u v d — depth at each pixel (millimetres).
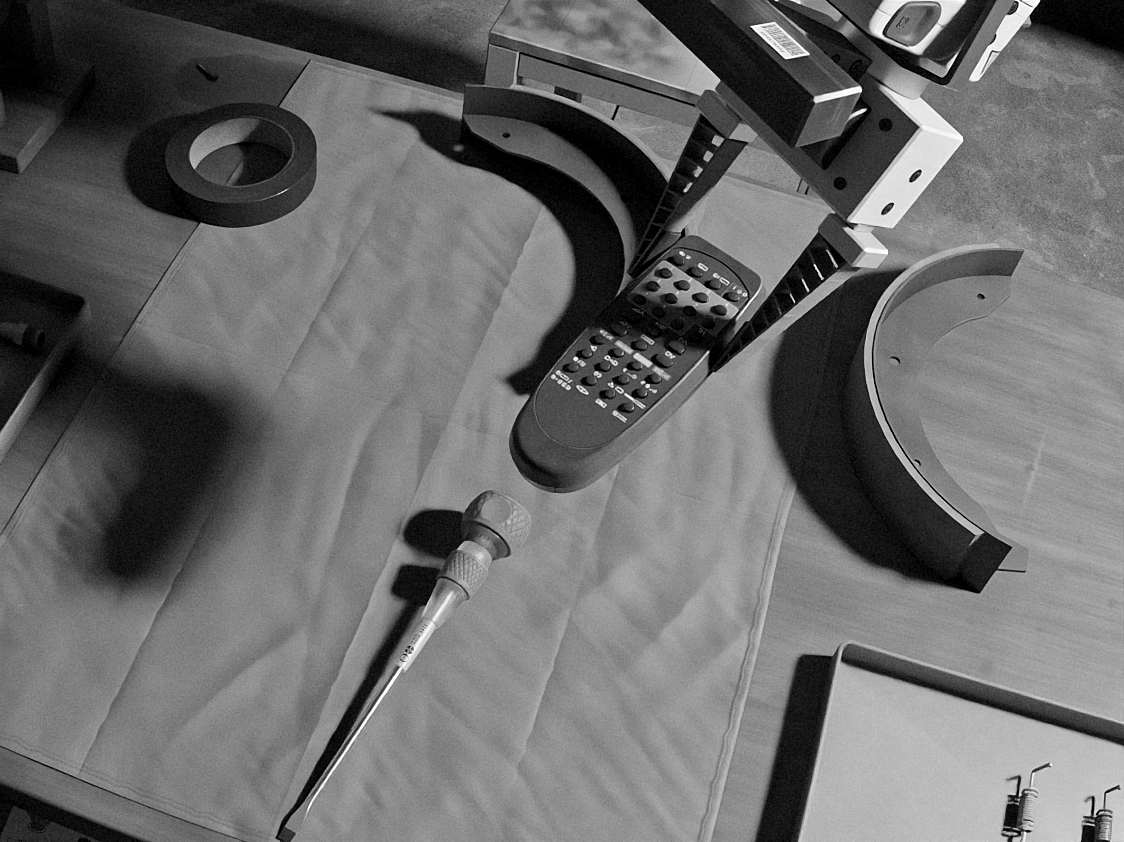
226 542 841
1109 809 790
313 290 971
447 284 990
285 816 741
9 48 1027
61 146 1029
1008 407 992
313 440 895
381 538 857
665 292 731
